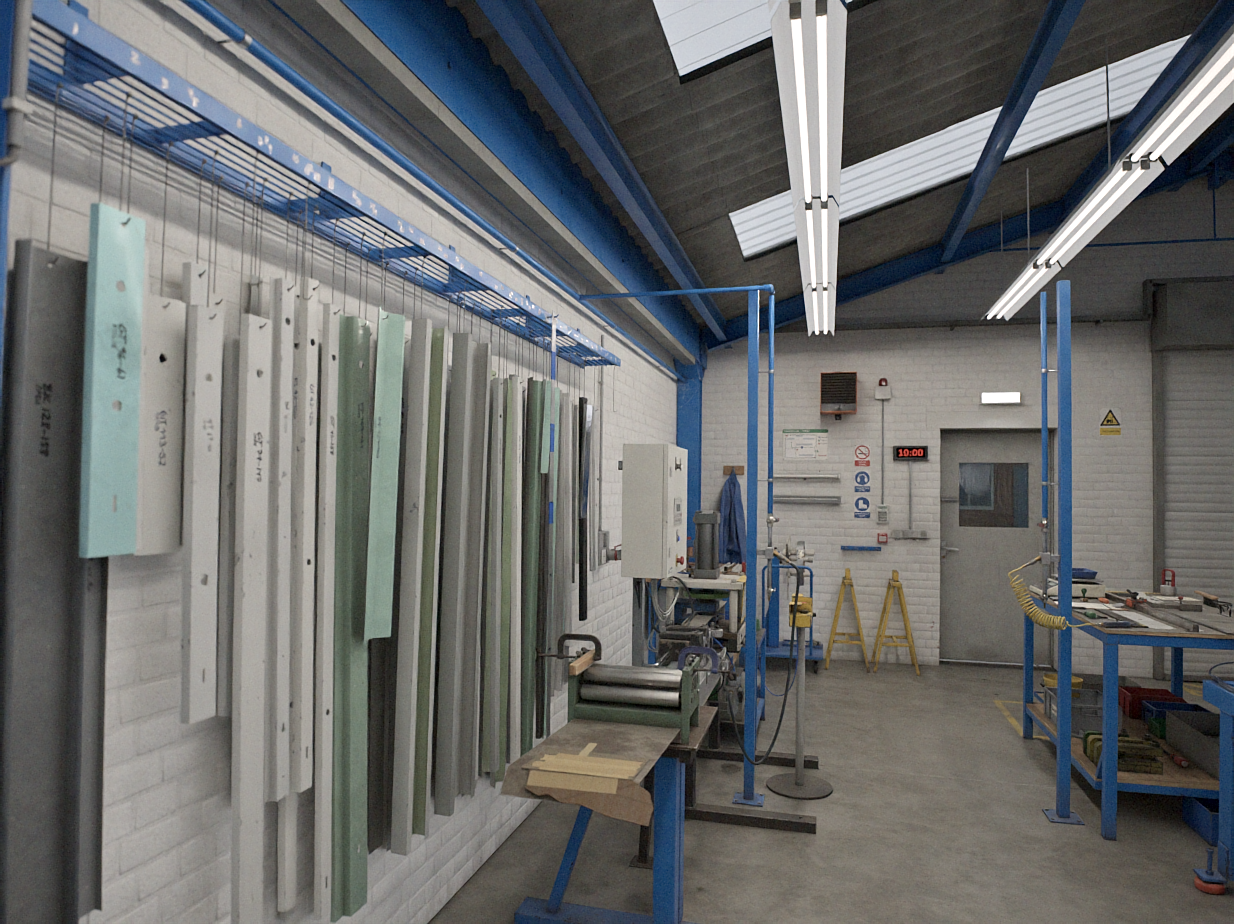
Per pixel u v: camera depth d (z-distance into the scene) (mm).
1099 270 6742
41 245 1366
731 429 7538
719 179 4269
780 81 2536
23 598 1291
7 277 1253
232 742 1691
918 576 7053
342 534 2077
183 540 1562
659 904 2549
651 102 3303
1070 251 4562
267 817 1937
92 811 1442
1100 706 4205
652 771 3220
